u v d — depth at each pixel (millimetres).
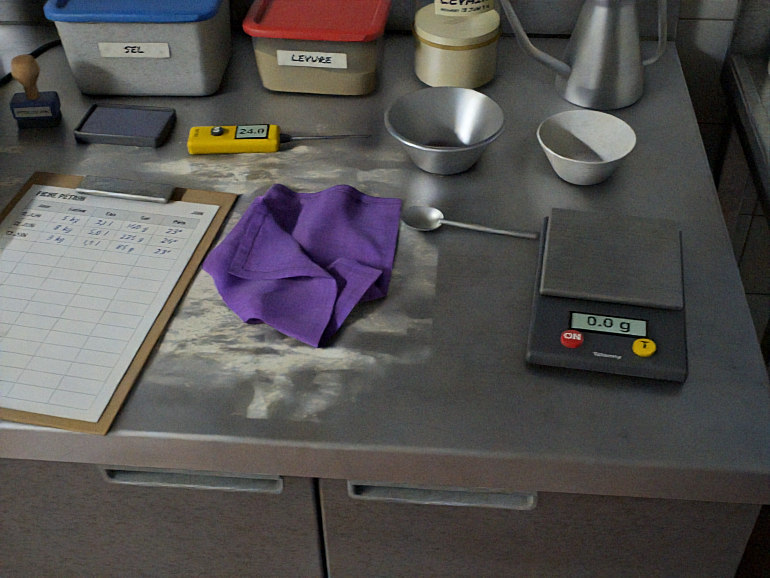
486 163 1037
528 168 1029
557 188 1001
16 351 829
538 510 819
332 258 916
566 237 889
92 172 1038
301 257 888
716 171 1334
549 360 797
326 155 1054
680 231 913
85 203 987
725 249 922
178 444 768
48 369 812
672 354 792
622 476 746
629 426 761
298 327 833
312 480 822
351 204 971
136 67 1122
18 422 776
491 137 979
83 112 1131
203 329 852
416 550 874
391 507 835
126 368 811
